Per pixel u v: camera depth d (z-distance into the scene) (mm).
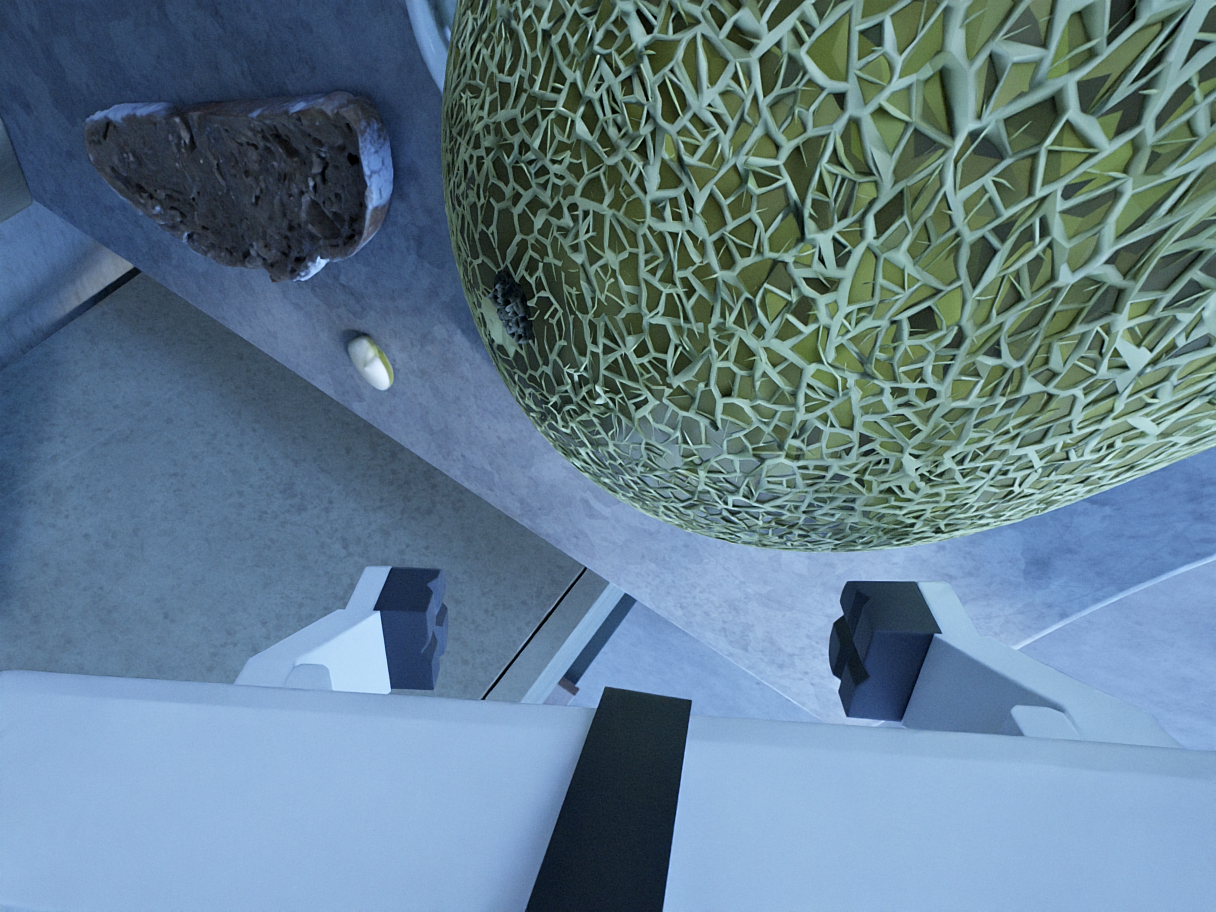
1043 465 104
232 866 83
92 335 570
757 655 365
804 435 104
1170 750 86
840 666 136
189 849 86
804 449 106
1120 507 227
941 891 74
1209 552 226
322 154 289
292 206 318
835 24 79
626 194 96
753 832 81
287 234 331
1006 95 77
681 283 97
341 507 529
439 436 391
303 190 309
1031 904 72
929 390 94
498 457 375
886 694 125
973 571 267
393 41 257
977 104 78
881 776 85
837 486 110
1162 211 81
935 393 94
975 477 105
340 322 375
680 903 75
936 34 77
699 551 339
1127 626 1190
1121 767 83
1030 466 104
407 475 545
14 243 516
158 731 101
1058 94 77
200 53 309
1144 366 92
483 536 530
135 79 341
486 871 80
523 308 121
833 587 309
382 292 343
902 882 75
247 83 305
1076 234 82
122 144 357
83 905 81
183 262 418
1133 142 78
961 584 273
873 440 101
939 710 120
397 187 298
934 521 117
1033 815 79
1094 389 93
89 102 371
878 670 123
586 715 97
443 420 380
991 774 84
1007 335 88
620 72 91
